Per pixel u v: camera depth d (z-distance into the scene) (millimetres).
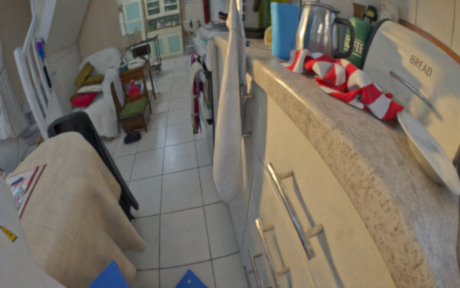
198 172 1410
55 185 298
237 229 812
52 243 190
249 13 484
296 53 250
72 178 308
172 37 4461
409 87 130
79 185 306
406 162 86
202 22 4776
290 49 292
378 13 269
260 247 464
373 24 309
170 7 4266
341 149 124
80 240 258
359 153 105
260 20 493
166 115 2151
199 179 1355
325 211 177
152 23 4396
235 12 296
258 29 510
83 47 1804
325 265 172
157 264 882
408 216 54
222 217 1104
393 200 68
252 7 469
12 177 308
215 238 1000
